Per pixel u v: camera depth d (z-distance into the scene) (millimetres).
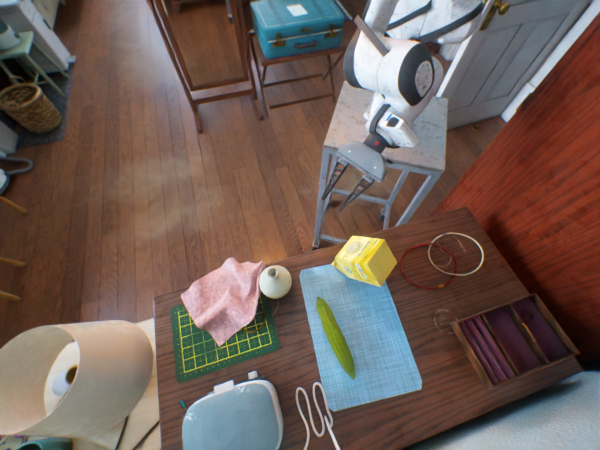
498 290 696
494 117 2341
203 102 2211
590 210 590
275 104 2279
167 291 1618
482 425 589
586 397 548
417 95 517
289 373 606
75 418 496
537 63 1942
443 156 905
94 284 1636
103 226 1825
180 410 573
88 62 2706
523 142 689
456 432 600
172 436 552
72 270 1678
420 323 657
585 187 587
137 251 1739
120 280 1648
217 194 1952
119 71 2637
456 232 775
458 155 2133
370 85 548
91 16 3131
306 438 551
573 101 567
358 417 568
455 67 1689
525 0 1465
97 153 2134
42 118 2152
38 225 1830
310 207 1901
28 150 2148
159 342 635
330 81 2572
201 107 2393
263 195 1949
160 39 2906
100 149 2154
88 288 1625
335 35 1882
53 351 637
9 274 1665
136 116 2336
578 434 434
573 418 487
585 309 654
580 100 555
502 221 812
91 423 535
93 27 3018
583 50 530
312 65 2691
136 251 1739
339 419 566
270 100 2439
